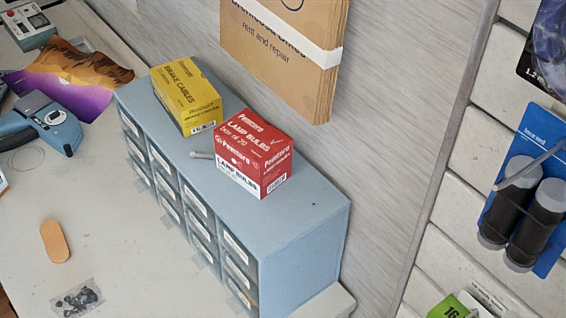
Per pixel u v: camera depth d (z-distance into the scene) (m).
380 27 0.683
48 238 1.105
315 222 0.871
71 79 1.423
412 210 0.800
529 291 0.634
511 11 0.492
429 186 0.690
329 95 0.762
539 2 0.466
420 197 0.771
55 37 1.519
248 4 0.795
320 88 0.747
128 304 1.030
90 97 1.396
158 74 1.005
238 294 0.990
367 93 0.762
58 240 1.102
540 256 0.581
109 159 1.265
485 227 0.585
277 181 0.904
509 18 0.497
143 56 1.422
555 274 0.590
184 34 1.158
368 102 0.769
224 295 1.046
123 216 1.162
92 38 1.563
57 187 1.210
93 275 1.069
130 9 1.339
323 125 0.888
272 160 0.857
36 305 1.025
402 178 0.785
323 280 1.025
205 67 1.115
